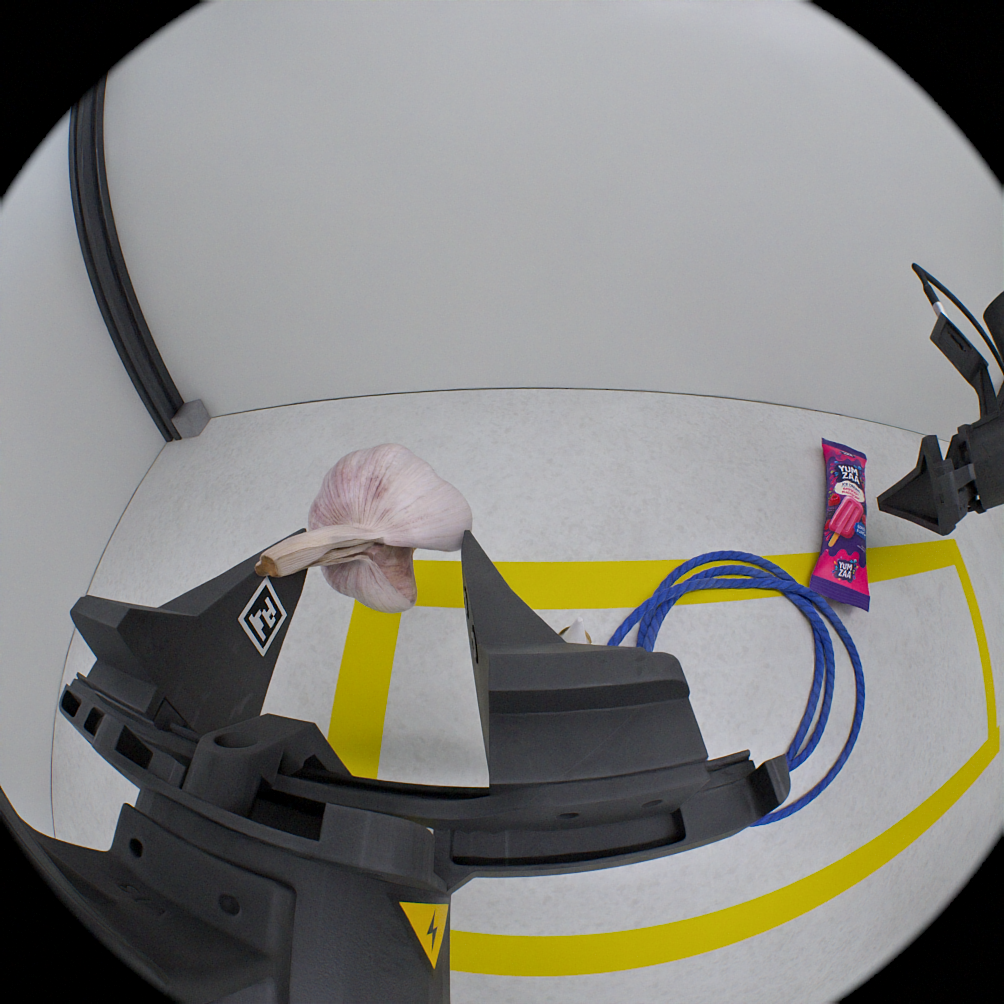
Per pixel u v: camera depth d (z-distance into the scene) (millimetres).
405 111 182
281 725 52
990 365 200
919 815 87
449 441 356
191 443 402
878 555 246
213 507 326
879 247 192
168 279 267
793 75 83
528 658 51
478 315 340
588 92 166
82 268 174
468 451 346
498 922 126
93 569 275
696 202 231
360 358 377
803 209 201
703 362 356
